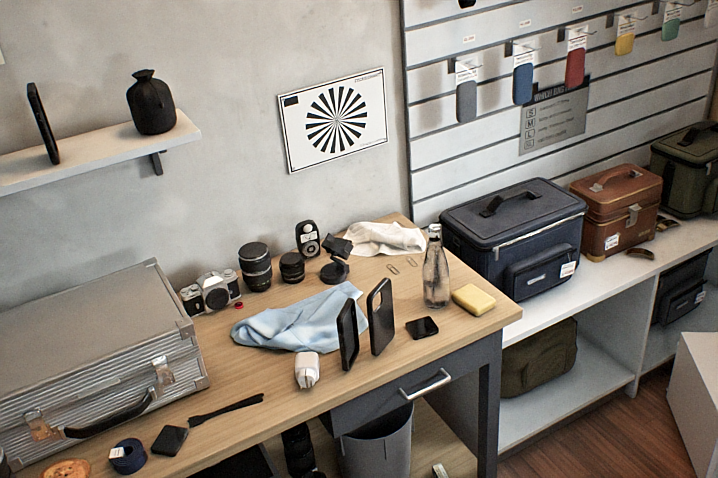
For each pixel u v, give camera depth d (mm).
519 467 2091
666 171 2123
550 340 2121
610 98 2120
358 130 1739
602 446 2128
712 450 1867
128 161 1490
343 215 1847
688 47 2192
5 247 1443
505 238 1756
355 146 1757
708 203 2113
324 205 1801
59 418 1249
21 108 1337
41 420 1219
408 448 1799
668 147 2118
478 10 1742
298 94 1610
